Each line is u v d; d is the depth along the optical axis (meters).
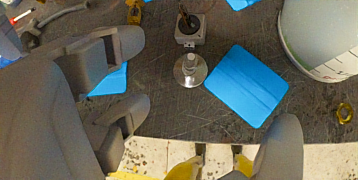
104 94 0.301
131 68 0.292
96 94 0.299
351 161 0.813
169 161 1.156
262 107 0.224
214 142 0.243
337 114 0.192
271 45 0.237
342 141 0.189
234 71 0.242
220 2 0.266
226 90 0.242
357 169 0.788
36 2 0.427
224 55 0.254
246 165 0.531
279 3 0.239
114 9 0.322
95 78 0.076
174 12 0.285
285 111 0.221
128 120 0.127
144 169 1.195
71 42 0.067
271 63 0.234
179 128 0.258
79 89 0.070
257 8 0.249
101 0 0.337
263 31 0.242
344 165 0.827
